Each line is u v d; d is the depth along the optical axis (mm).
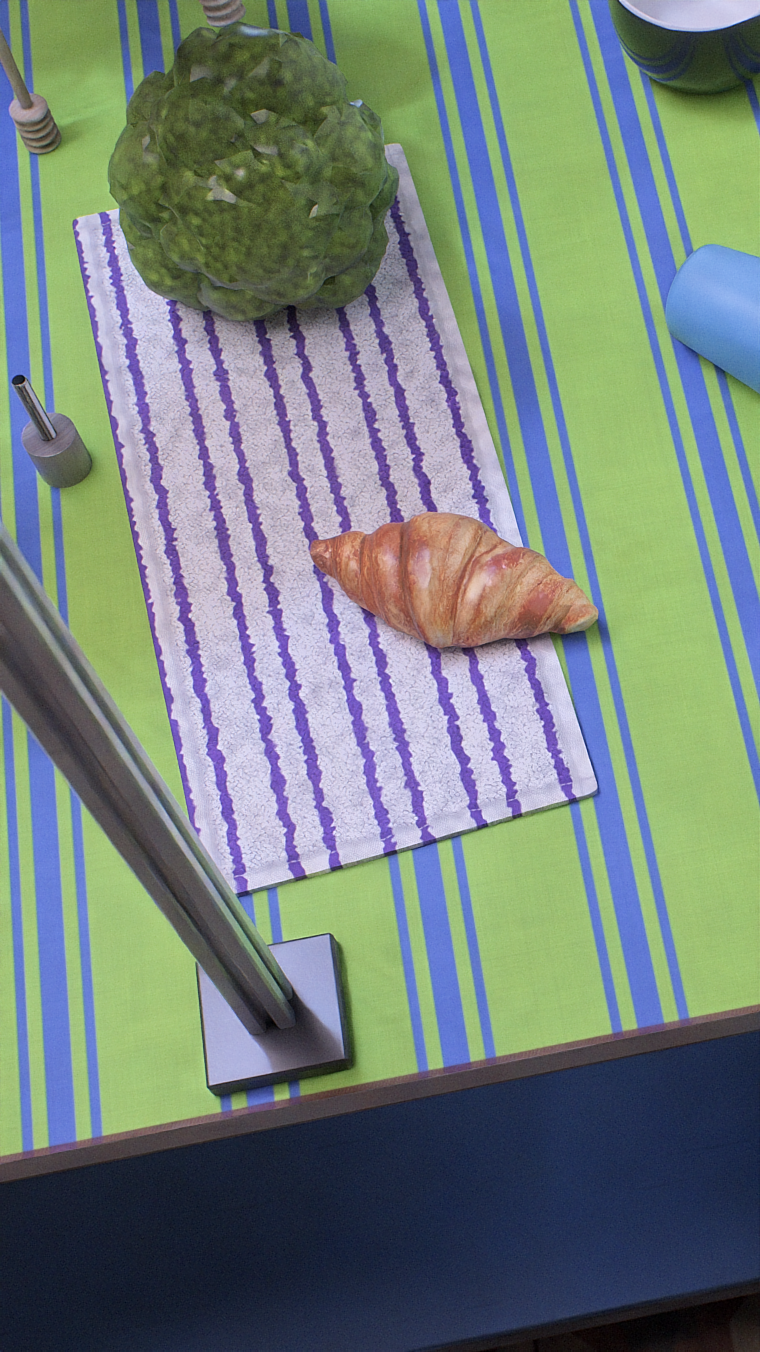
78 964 863
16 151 1076
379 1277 1377
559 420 984
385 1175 1409
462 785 891
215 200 915
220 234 925
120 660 931
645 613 933
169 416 988
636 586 940
